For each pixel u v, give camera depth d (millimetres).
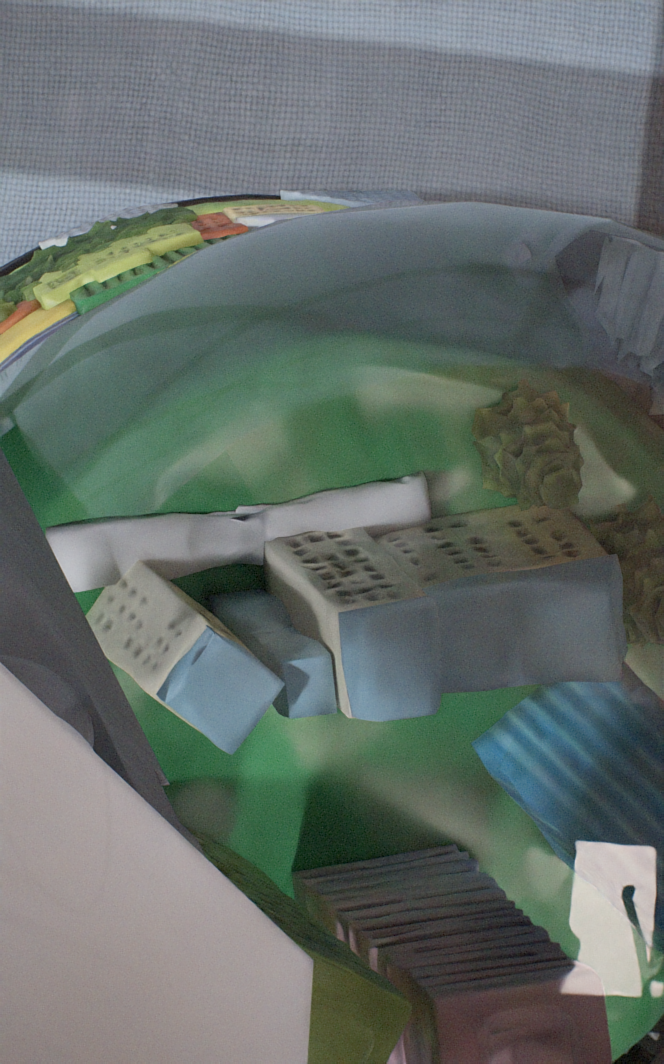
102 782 81
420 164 211
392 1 210
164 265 183
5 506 118
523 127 212
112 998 75
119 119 207
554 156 213
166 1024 76
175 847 82
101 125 207
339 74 209
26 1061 71
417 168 211
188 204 204
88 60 206
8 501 120
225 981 80
